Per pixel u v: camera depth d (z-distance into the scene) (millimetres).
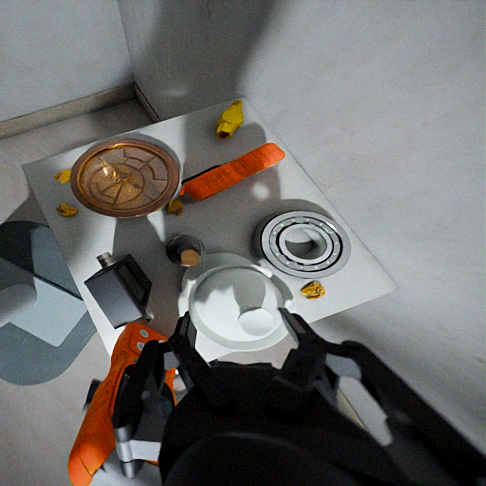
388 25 128
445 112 126
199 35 300
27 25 512
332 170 221
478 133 119
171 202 242
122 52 676
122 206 236
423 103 132
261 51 220
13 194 832
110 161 248
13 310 388
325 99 187
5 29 504
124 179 236
